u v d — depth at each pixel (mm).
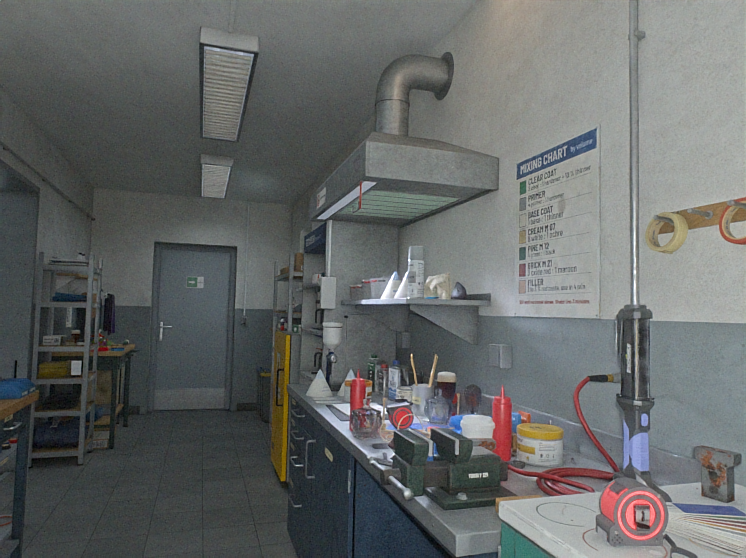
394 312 2926
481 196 2223
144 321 6430
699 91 1259
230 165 4892
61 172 4894
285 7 2444
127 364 5712
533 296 1842
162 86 3356
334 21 2552
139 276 6438
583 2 1668
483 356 2165
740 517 812
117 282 6361
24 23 2640
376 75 3124
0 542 2432
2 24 2655
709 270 1215
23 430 2500
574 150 1667
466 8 2415
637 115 1407
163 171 5474
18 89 3460
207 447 4924
